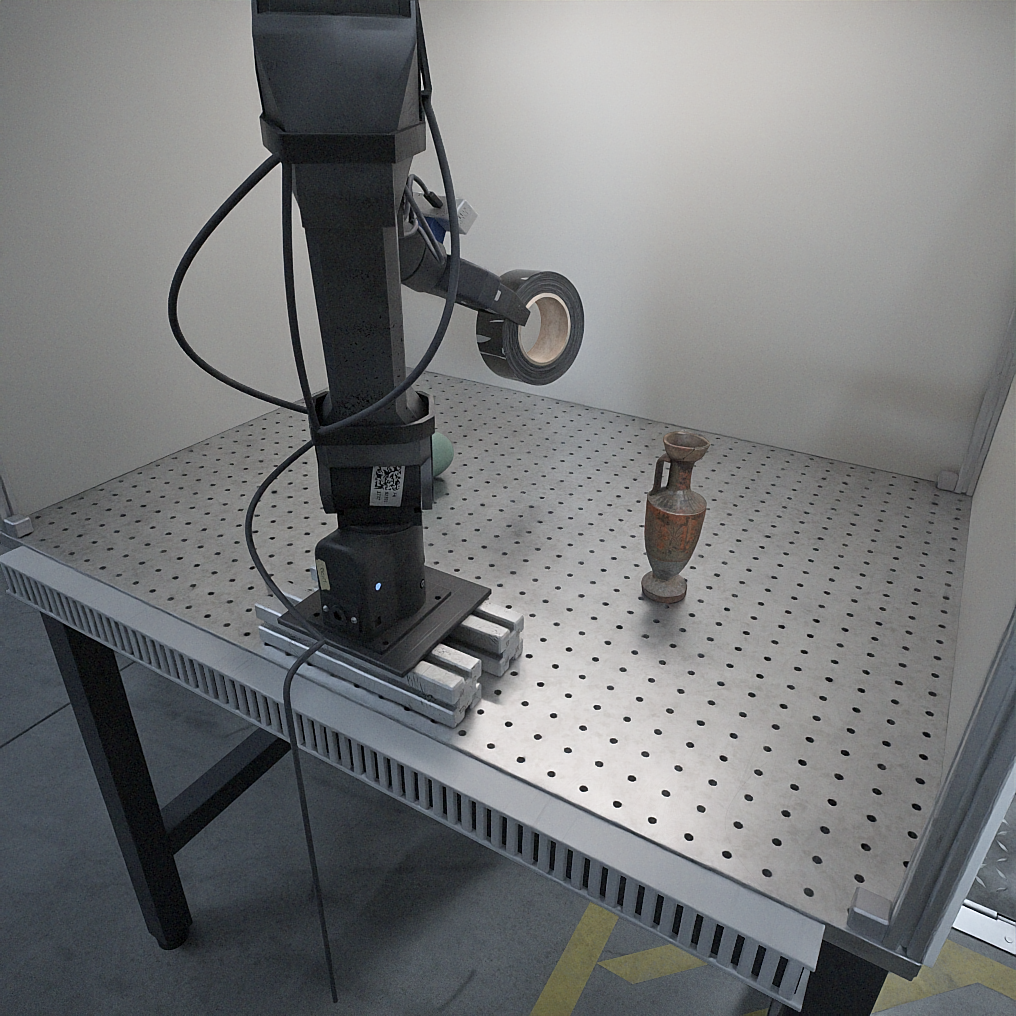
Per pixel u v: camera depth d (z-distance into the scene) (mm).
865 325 930
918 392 931
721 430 1079
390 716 593
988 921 1228
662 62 926
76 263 831
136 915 1218
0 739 1537
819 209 905
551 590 743
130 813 1021
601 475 965
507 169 1082
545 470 975
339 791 1437
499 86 1040
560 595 736
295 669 562
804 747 571
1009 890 1271
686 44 905
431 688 574
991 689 346
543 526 851
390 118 394
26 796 1417
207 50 900
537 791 535
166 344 952
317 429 517
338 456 542
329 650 634
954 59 787
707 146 938
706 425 1087
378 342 474
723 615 712
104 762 974
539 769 549
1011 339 843
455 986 1130
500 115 1056
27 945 1174
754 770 551
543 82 1008
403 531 582
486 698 611
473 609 643
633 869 483
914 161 839
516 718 592
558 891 1266
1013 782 359
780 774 548
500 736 576
